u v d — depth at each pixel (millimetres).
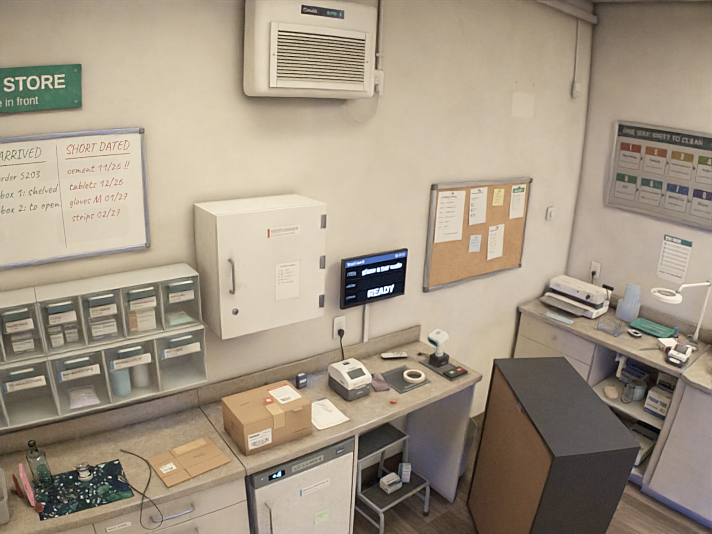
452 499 2830
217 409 2168
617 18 3042
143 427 1993
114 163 1716
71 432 1847
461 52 2547
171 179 1870
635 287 3178
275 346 2362
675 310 3058
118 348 1723
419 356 2726
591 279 3584
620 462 1811
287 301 2031
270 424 1900
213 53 1824
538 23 2853
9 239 1556
